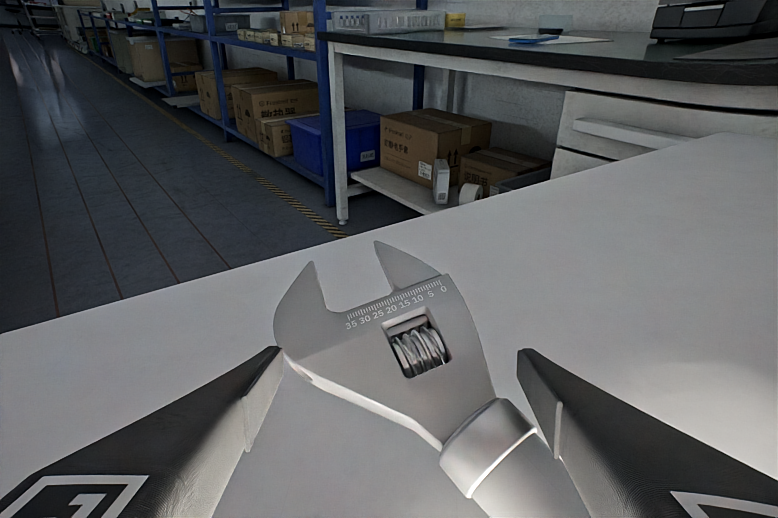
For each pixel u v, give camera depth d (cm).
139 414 26.5
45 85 584.1
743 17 107.5
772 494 7.5
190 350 31.2
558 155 113.4
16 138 360.9
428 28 173.8
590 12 166.8
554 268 40.0
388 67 268.1
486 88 213.9
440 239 45.1
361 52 168.6
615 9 159.8
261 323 33.7
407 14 166.6
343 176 207.7
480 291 37.0
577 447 9.6
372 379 13.5
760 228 46.3
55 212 234.7
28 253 196.9
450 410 12.8
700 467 7.9
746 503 7.2
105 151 328.7
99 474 7.9
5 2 1554.6
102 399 27.5
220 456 9.7
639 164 64.1
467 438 11.7
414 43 139.7
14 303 164.5
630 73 91.8
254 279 39.0
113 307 35.8
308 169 251.5
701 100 86.5
